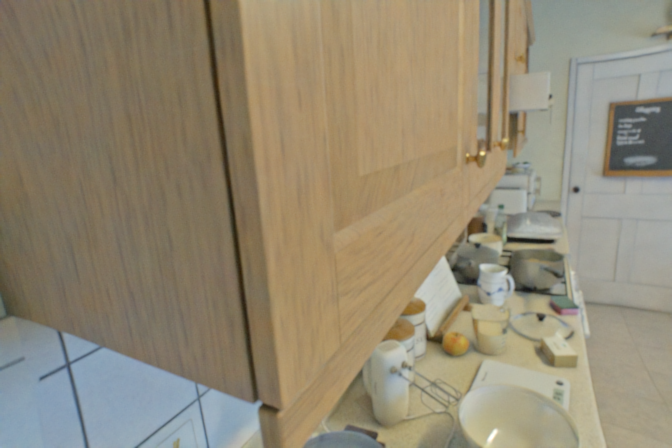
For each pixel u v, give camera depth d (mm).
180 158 200
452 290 1420
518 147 2018
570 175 3130
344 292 271
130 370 464
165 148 203
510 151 3296
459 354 1125
